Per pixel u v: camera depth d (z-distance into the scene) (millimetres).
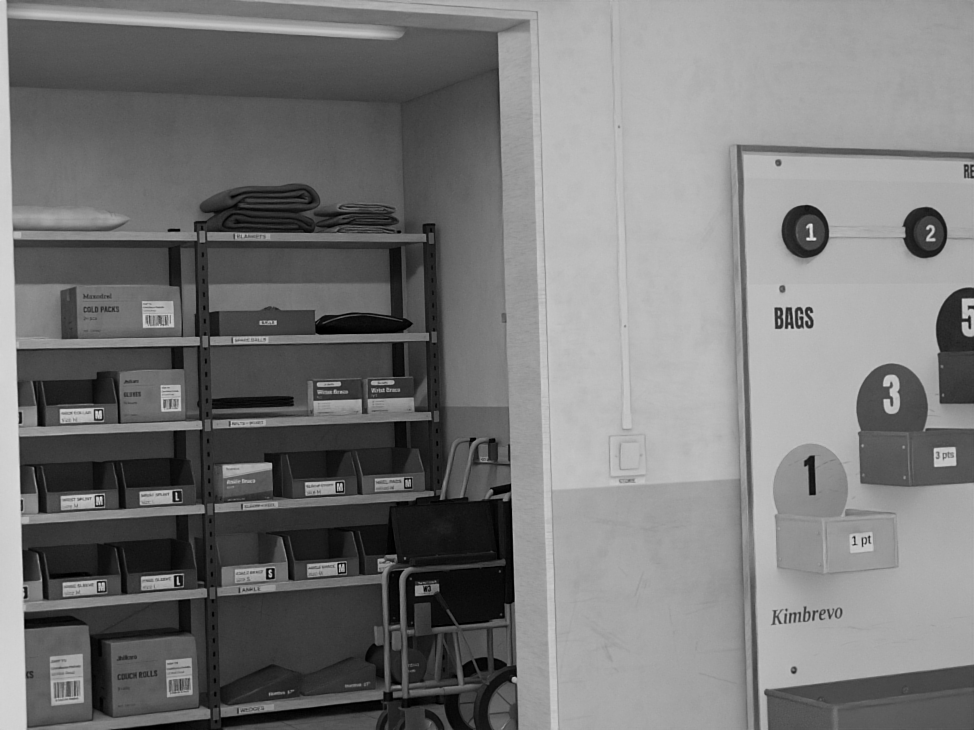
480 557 6433
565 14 3877
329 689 7355
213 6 3611
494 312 7159
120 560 7054
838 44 4185
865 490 4142
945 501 4241
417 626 6334
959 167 4278
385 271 7868
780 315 4050
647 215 3955
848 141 4192
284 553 7272
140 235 6997
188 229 7491
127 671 6989
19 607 3297
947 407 4249
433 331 7521
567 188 3871
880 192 4176
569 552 3856
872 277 4162
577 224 3880
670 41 3989
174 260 7409
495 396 7168
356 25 5760
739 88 4065
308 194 7379
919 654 4199
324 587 7292
